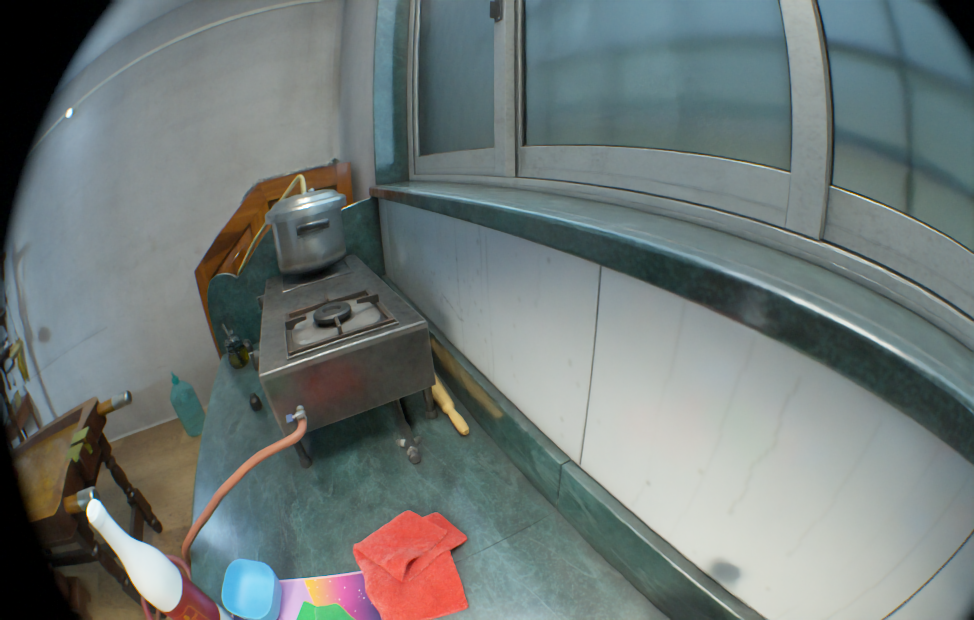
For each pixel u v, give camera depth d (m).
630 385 0.350
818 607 0.169
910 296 0.160
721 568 0.280
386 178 1.063
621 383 0.361
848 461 0.162
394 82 0.923
